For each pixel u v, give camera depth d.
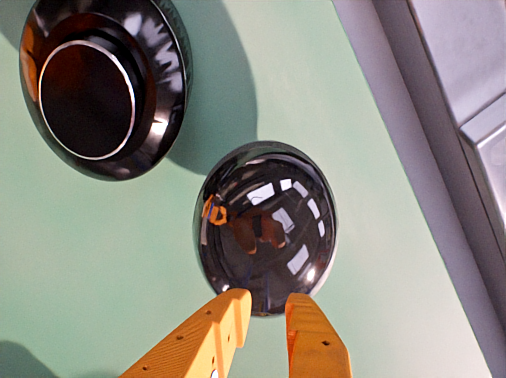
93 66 0.114
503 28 0.154
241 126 0.159
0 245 0.172
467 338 0.195
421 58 0.166
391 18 0.185
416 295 0.186
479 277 0.262
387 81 0.221
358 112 0.159
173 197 0.168
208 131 0.160
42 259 0.175
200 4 0.145
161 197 0.168
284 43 0.150
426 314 0.190
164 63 0.126
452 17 0.152
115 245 0.174
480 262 0.244
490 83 0.160
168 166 0.164
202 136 0.160
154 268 0.178
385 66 0.218
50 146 0.136
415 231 0.176
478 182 0.167
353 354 0.196
